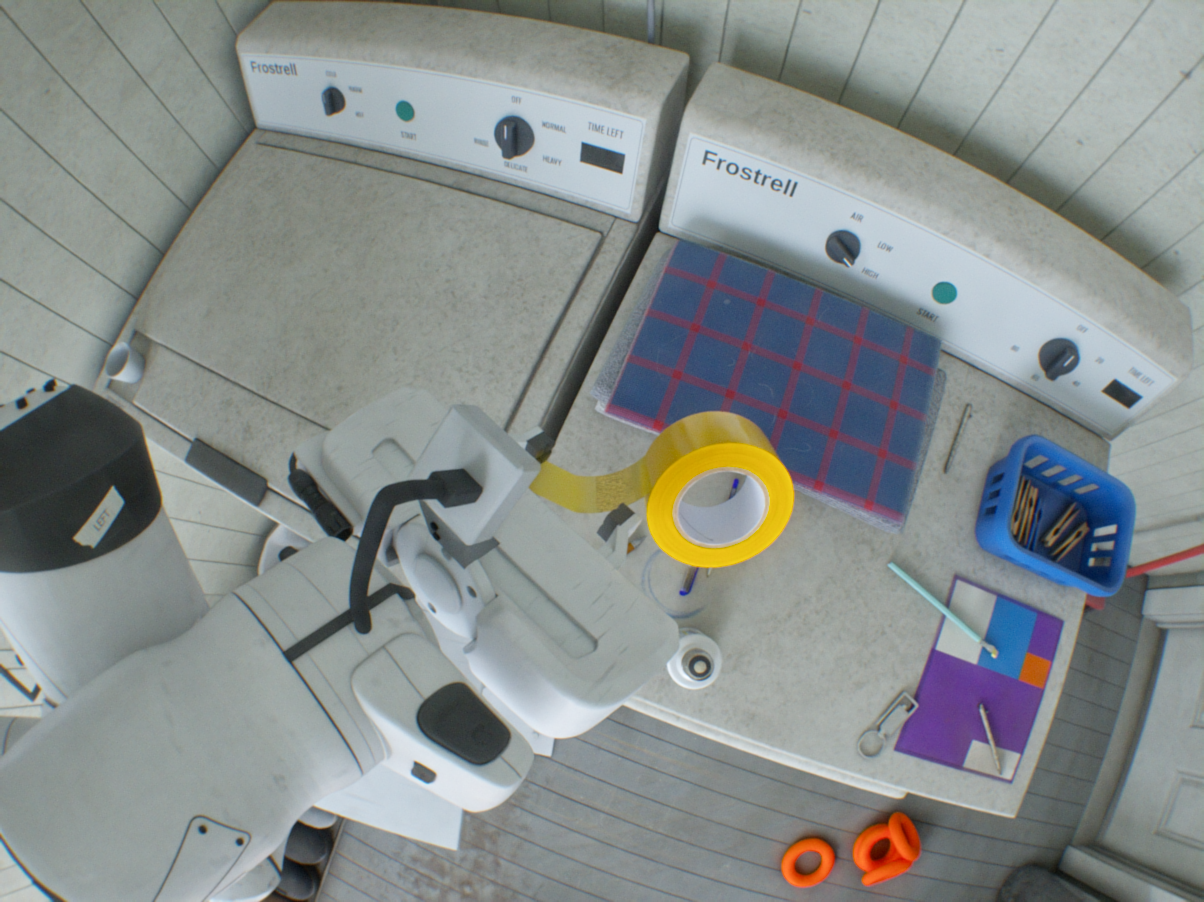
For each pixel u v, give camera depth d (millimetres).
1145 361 500
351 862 1280
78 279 547
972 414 615
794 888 1275
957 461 602
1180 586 1291
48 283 499
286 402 608
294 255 654
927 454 604
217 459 589
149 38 464
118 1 383
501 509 191
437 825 677
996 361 609
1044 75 431
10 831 79
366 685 168
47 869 81
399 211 666
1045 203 588
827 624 563
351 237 658
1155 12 280
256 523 1187
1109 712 1357
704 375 558
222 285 647
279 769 146
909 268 569
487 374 614
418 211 665
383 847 1295
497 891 1274
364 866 1279
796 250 613
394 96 616
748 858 1299
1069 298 500
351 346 623
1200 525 1024
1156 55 320
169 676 138
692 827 1322
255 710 146
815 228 580
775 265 642
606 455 603
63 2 310
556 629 239
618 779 1353
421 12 573
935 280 565
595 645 241
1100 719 1353
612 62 542
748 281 583
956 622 555
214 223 672
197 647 152
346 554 194
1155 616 1371
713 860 1300
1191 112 343
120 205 567
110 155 510
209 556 1048
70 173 462
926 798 1325
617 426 610
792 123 523
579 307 641
